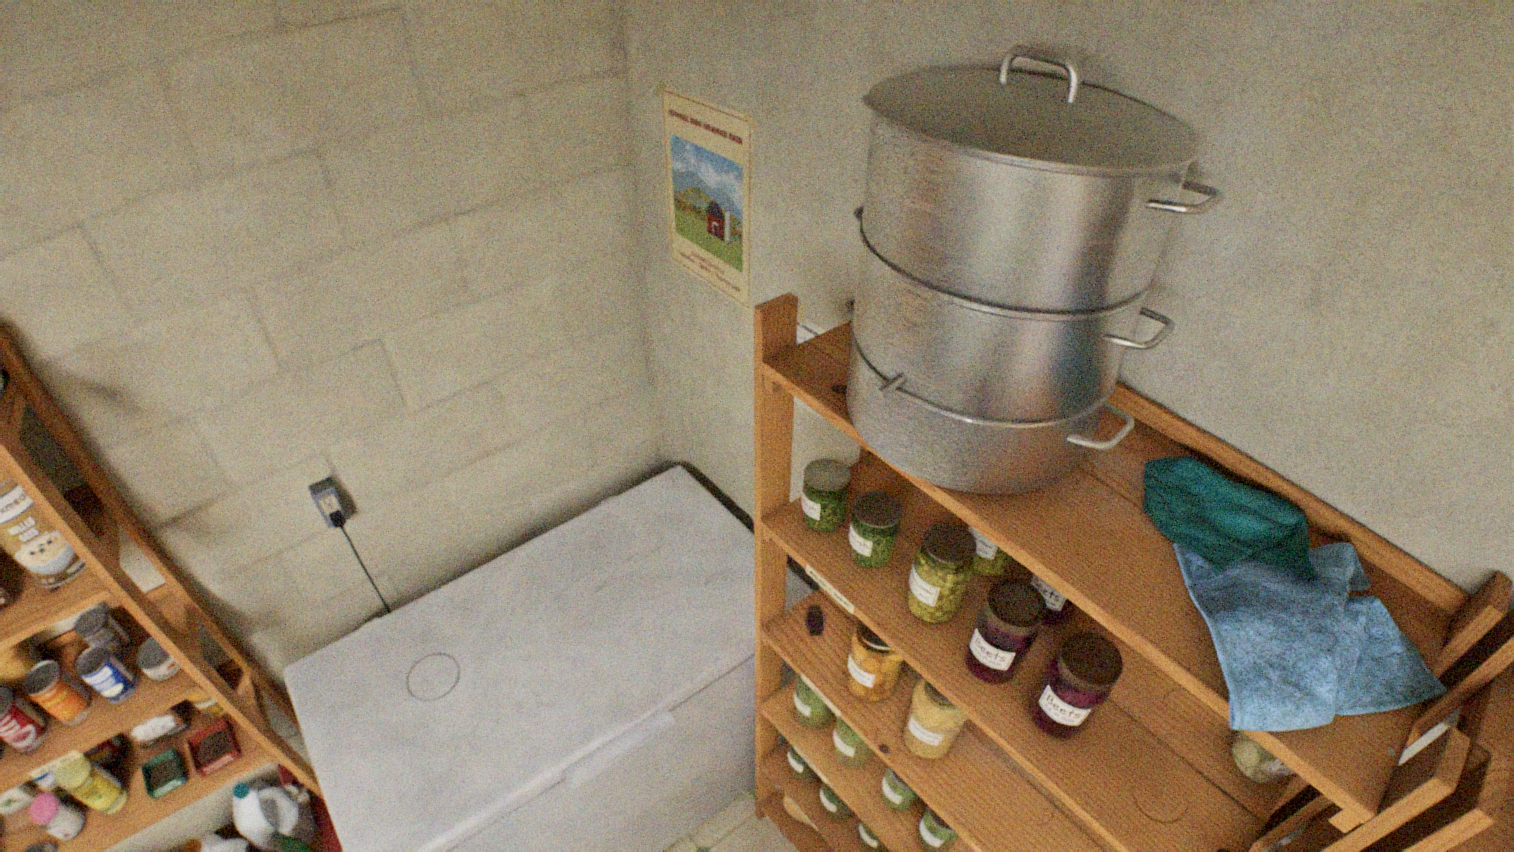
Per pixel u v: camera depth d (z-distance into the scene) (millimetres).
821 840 1818
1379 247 542
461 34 1165
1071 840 992
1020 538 682
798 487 1582
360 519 1562
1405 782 445
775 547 1185
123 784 1252
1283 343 652
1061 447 693
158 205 987
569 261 1578
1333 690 495
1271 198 604
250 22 940
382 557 1657
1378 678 537
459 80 1209
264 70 991
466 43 1179
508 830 1298
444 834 1176
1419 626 580
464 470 1690
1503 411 502
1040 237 534
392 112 1164
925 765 1098
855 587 1007
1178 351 755
